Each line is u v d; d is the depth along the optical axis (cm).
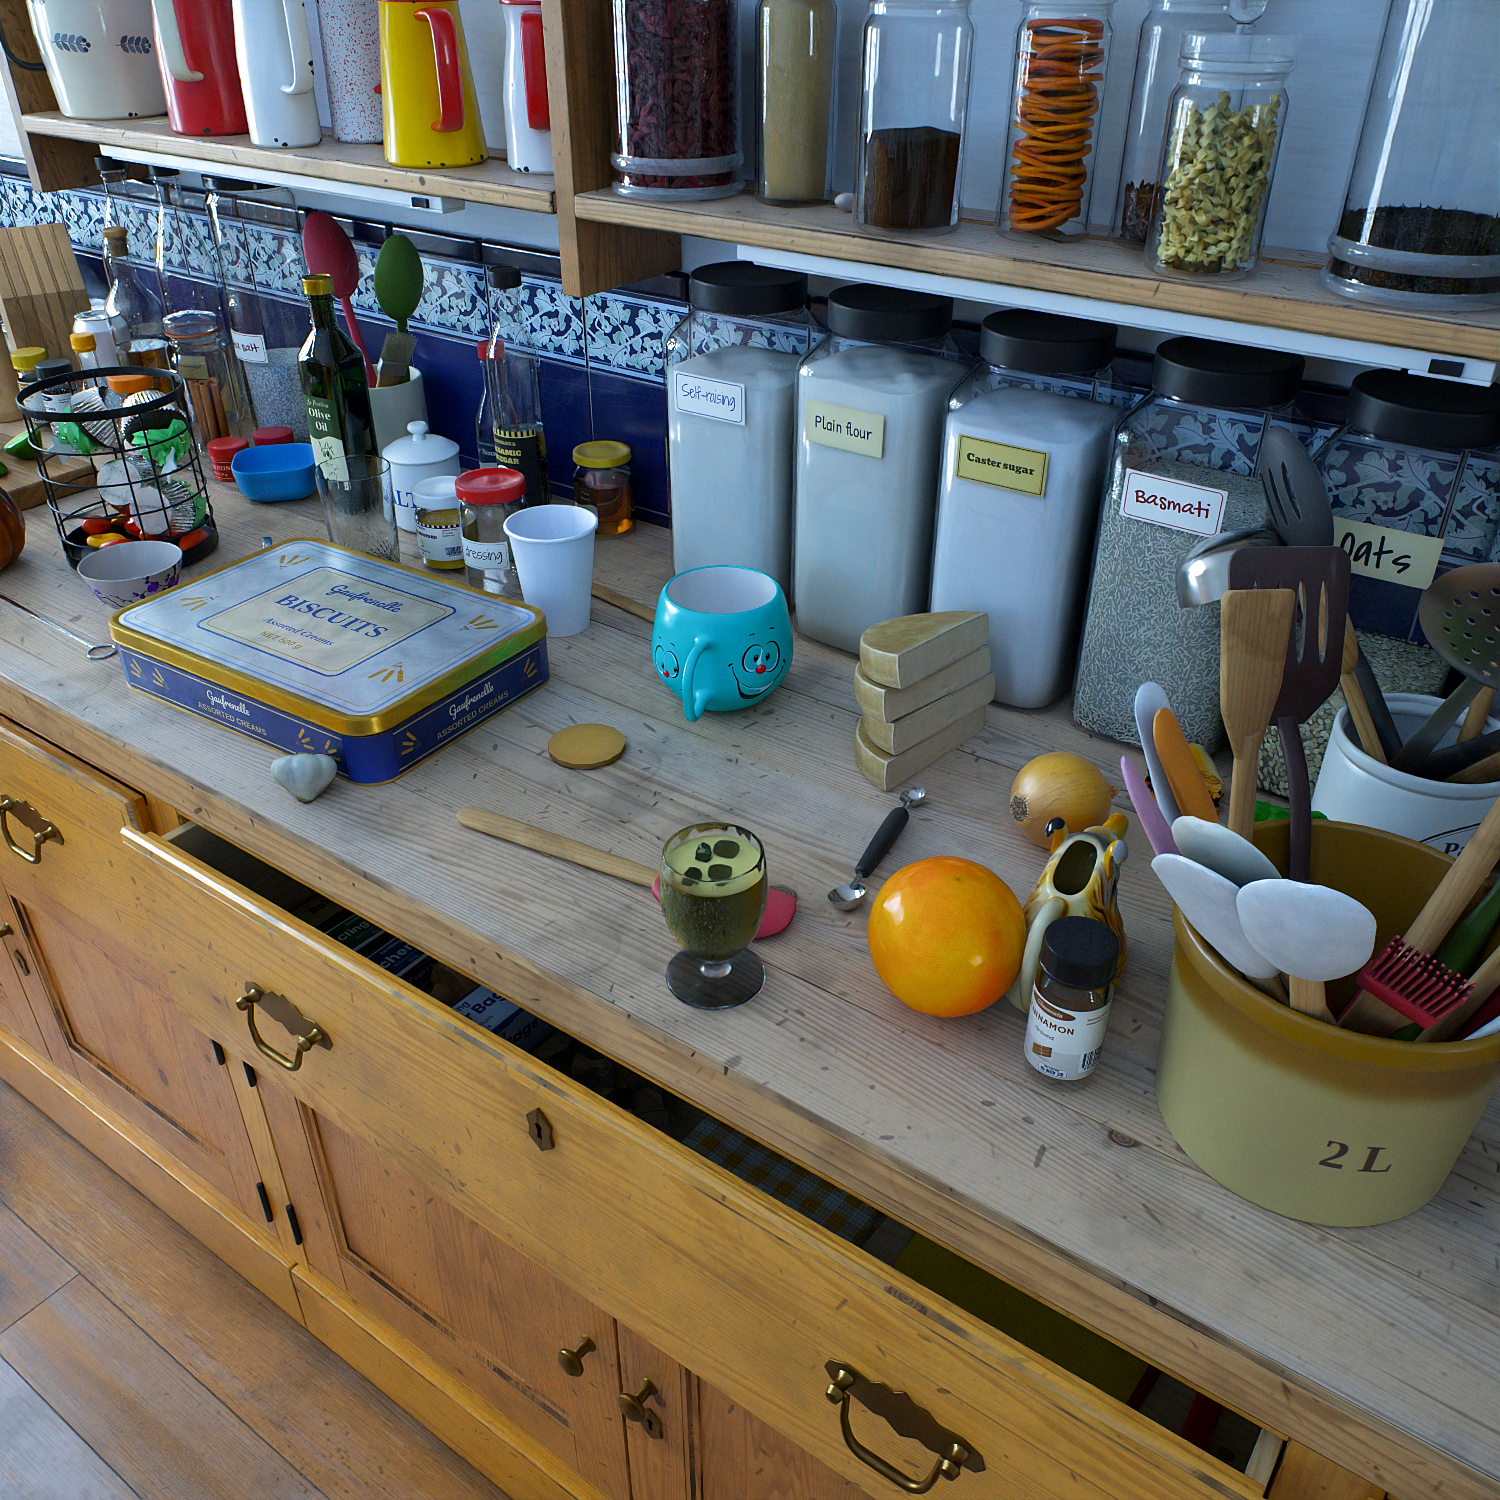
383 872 96.8
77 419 129.2
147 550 135.6
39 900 152.7
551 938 90.7
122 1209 176.8
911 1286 78.1
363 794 105.4
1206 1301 67.1
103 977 154.5
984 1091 79.0
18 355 173.2
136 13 156.4
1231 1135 70.6
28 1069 184.6
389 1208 133.7
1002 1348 73.7
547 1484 135.9
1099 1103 78.3
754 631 109.8
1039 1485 75.9
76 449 139.5
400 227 154.6
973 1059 81.2
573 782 107.0
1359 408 91.2
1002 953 78.9
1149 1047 82.2
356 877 97.7
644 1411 111.2
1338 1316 66.4
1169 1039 74.5
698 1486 118.5
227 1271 168.8
